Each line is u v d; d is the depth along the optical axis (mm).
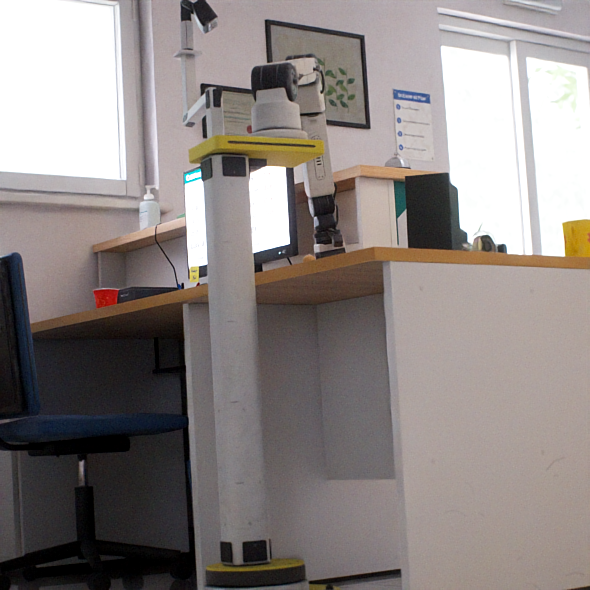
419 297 2806
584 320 3095
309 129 3441
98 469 4266
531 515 2930
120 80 5135
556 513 2976
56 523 4160
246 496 2915
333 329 3541
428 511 2759
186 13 3546
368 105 5731
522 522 2912
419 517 2743
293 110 3060
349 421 3486
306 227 4083
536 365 2987
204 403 3363
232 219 2970
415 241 3275
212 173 2981
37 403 3591
